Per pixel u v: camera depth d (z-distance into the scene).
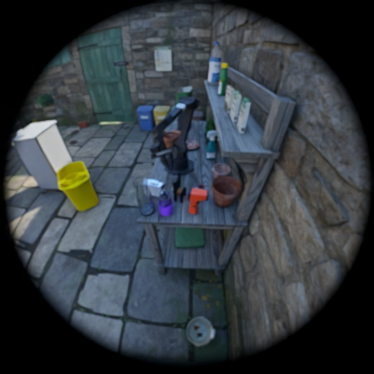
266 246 0.622
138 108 3.321
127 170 2.460
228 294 1.130
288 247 0.479
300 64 0.397
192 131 1.556
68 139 3.271
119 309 1.150
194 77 3.123
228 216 0.819
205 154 1.196
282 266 0.486
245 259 0.827
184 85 3.240
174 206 0.863
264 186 0.676
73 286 1.245
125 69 3.031
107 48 2.748
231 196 0.758
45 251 1.455
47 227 1.669
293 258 0.447
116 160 2.658
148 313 1.143
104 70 3.031
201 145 1.355
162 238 1.378
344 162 0.281
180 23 2.482
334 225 0.304
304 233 0.399
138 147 2.975
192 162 1.153
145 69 3.043
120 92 3.345
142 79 3.174
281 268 0.492
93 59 2.871
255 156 0.515
